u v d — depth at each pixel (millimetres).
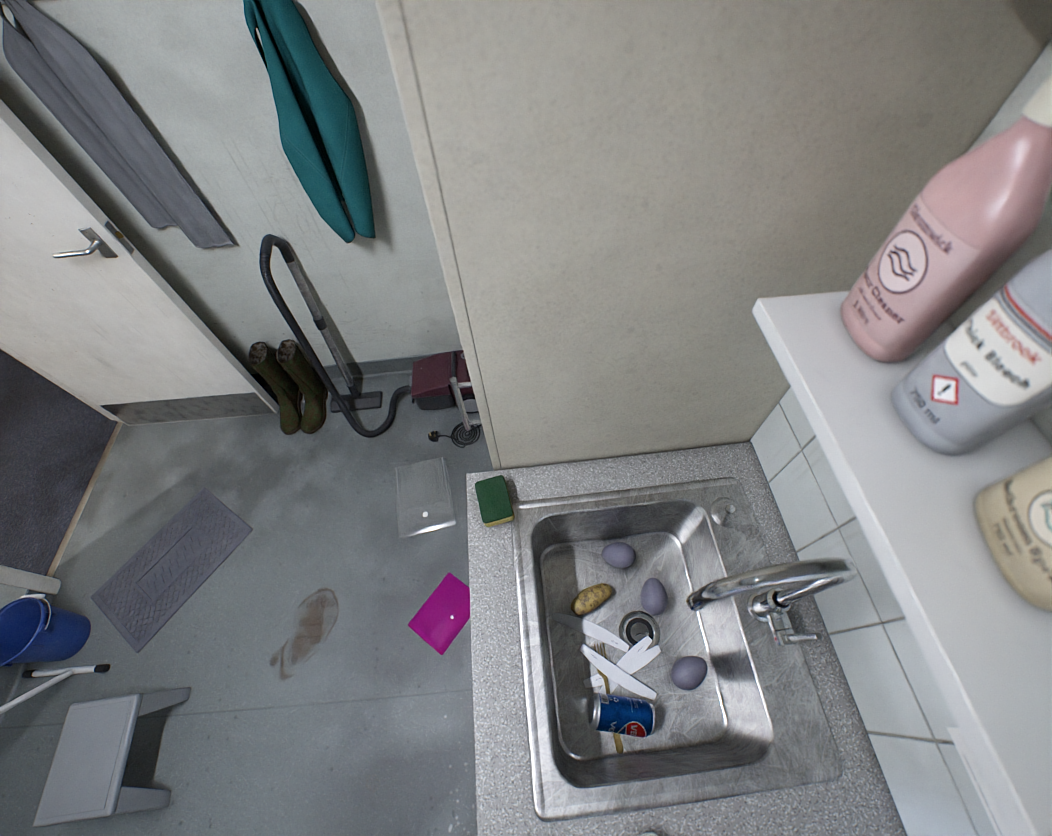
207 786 1381
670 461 968
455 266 517
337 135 1227
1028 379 307
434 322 2045
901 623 598
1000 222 319
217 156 1330
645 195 461
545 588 995
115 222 1463
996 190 317
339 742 1442
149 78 1139
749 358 725
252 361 1958
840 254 552
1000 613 322
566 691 882
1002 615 321
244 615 1676
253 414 2181
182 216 1433
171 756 1428
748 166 442
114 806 1198
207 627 1655
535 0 315
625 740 831
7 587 1578
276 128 1285
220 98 1201
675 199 468
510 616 809
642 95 378
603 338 649
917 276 385
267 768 1405
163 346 1732
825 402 435
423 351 2204
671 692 871
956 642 314
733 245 526
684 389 785
